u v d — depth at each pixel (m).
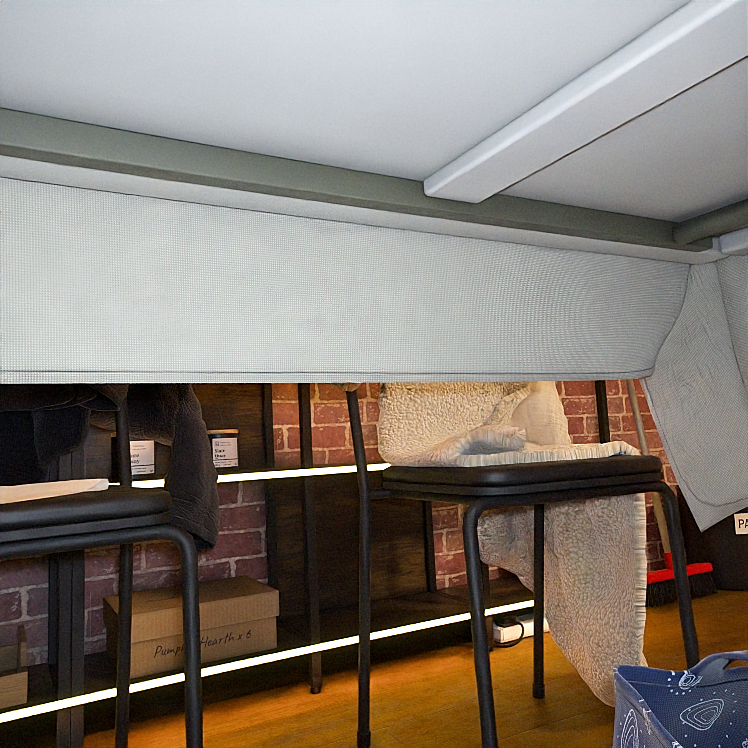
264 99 0.449
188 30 0.373
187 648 0.744
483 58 0.414
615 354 0.814
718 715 0.630
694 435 0.938
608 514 1.137
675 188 0.657
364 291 0.648
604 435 1.824
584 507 1.239
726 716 0.637
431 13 0.368
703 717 0.619
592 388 2.182
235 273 0.588
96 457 1.431
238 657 1.308
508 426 1.178
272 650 1.340
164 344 0.554
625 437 2.229
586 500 1.168
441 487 0.942
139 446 1.286
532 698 1.283
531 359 0.745
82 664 1.167
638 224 0.732
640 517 1.070
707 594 2.014
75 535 0.701
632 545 1.086
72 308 0.523
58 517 0.674
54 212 0.524
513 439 0.981
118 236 0.544
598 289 0.799
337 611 1.619
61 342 0.517
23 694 1.137
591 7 0.372
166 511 0.756
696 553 2.113
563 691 1.311
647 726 0.537
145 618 1.238
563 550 1.225
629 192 0.661
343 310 0.636
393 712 1.248
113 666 1.302
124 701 1.002
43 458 1.026
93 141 0.469
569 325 0.771
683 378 0.943
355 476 1.716
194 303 0.569
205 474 1.078
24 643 1.176
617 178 0.622
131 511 0.712
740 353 0.867
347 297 0.639
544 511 1.310
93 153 0.468
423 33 0.386
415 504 1.792
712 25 0.370
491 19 0.377
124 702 1.002
